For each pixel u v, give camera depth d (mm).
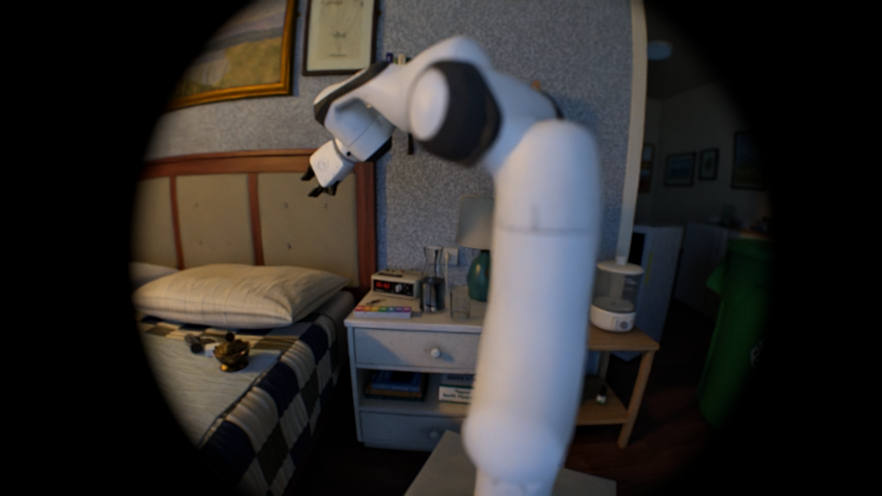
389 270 1181
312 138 1159
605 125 1126
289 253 1222
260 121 1145
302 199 1169
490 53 1079
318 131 1153
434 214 1217
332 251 1211
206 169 1151
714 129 2684
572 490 499
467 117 255
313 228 1195
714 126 2678
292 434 634
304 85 1113
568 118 1124
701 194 2945
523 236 263
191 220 1199
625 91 1094
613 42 1052
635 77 1071
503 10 1040
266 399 560
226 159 1142
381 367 940
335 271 1235
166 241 1222
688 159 3128
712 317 2237
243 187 1166
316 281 967
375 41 1062
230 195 1168
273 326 751
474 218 981
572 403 256
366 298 1083
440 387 1013
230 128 1151
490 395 256
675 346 1861
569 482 518
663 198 3626
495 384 261
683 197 3244
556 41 1061
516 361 262
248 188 1168
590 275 272
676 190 3369
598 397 1124
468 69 256
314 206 1174
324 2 1026
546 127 252
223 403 496
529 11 1037
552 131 248
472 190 1193
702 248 2366
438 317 943
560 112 350
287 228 1201
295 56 1087
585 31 1048
